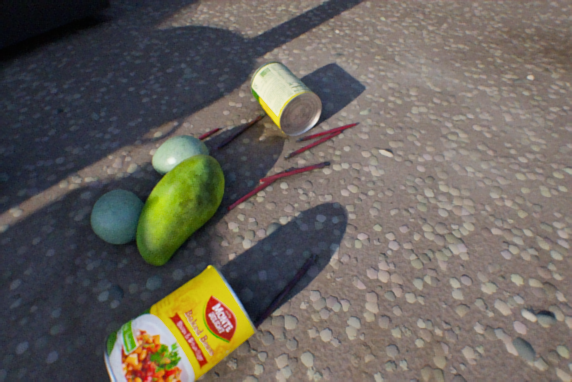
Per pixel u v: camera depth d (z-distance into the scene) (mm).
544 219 374
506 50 631
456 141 463
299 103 433
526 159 437
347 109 517
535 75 571
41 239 368
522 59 608
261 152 456
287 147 461
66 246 362
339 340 293
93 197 407
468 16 735
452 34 679
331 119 501
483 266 337
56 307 317
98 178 429
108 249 358
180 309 240
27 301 322
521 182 411
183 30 714
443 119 496
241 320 246
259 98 473
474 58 613
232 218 383
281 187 413
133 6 807
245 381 273
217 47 660
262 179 405
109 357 220
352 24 718
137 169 438
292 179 421
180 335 229
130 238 337
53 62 632
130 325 241
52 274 340
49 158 455
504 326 298
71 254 355
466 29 693
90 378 277
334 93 546
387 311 309
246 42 672
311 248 355
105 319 309
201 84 571
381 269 337
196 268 342
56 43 684
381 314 307
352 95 542
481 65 596
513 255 345
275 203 396
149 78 587
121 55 645
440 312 308
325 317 307
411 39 667
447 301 314
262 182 419
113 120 509
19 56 650
